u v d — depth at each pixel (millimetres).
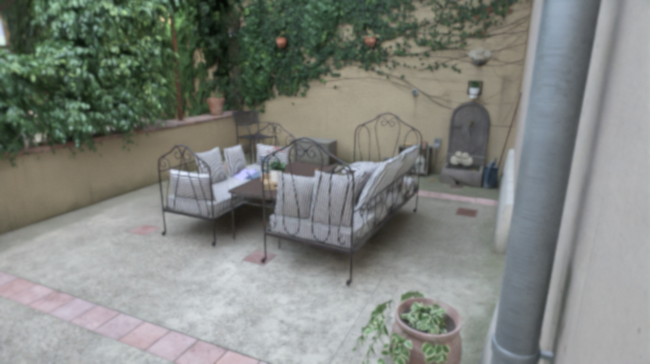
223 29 6788
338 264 3485
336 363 2337
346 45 6492
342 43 6527
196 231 4131
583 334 571
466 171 5730
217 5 6584
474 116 5963
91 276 3249
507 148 5934
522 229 715
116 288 3081
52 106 4334
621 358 409
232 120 7145
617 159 518
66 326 2635
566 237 800
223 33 7140
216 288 3096
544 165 670
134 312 2790
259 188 3900
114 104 5013
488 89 5850
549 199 681
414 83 6250
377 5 6152
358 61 6516
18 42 11359
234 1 7095
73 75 4305
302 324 2681
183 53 9150
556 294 827
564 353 678
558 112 644
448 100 6110
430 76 6128
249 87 7305
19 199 4117
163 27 5697
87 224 4277
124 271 3331
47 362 2320
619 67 568
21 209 4149
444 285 3173
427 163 6178
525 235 712
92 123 4653
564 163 665
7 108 3958
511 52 5619
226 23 7261
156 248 3746
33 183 4225
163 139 5762
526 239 712
